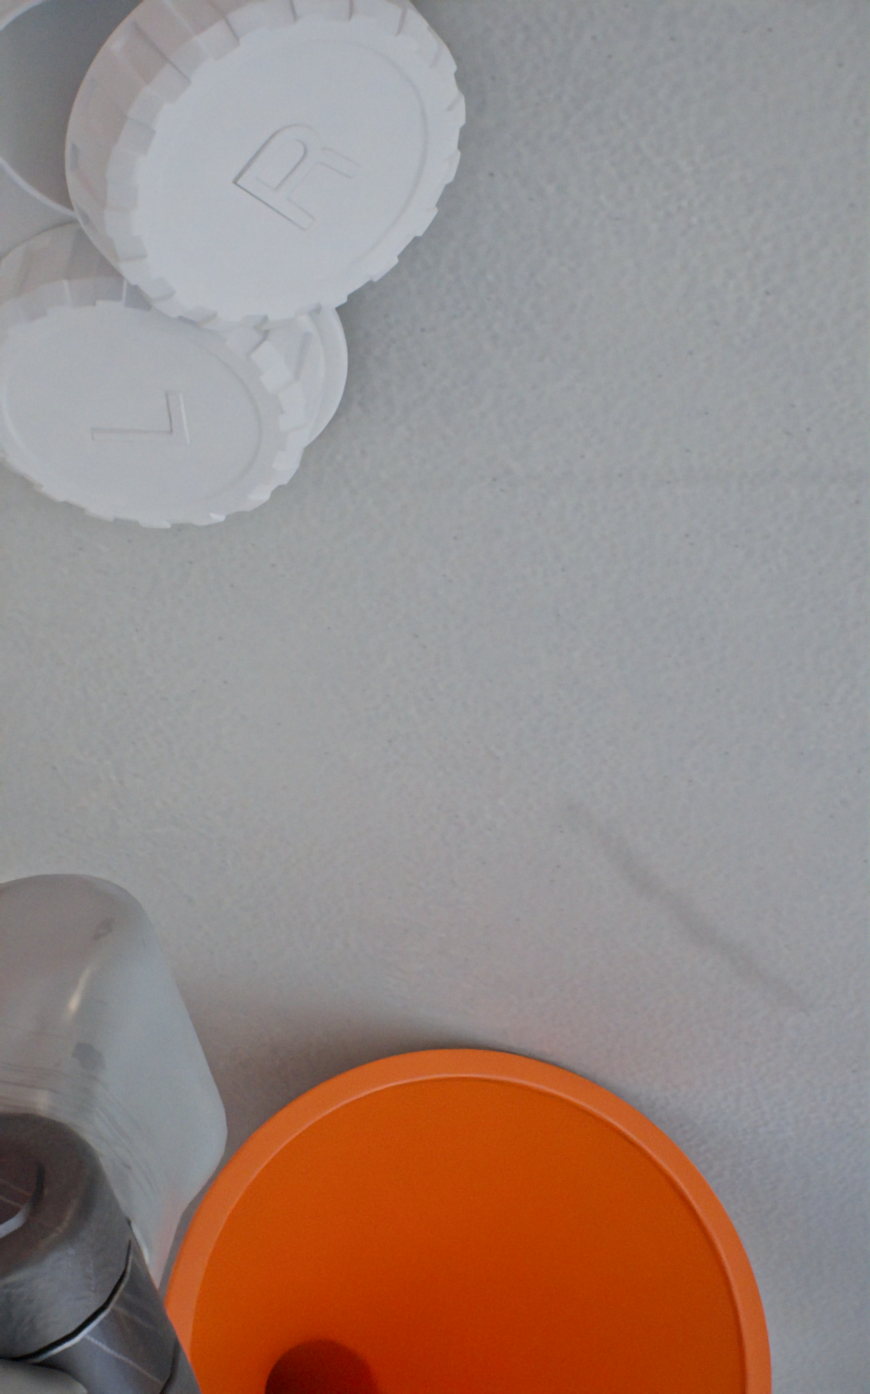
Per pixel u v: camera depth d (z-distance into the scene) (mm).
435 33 228
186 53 215
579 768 308
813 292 251
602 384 263
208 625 297
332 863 327
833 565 278
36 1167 137
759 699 295
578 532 279
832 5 227
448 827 319
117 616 298
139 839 328
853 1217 375
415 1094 349
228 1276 344
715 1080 353
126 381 252
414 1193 366
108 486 263
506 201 248
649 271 252
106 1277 137
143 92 216
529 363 262
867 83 232
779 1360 410
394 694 302
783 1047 345
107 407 255
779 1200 374
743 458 268
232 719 309
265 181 226
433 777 312
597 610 288
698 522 276
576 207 247
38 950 151
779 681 293
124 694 308
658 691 296
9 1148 139
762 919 325
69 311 246
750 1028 343
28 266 250
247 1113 373
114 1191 144
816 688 293
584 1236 366
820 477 269
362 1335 389
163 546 288
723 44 231
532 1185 364
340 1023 353
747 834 313
